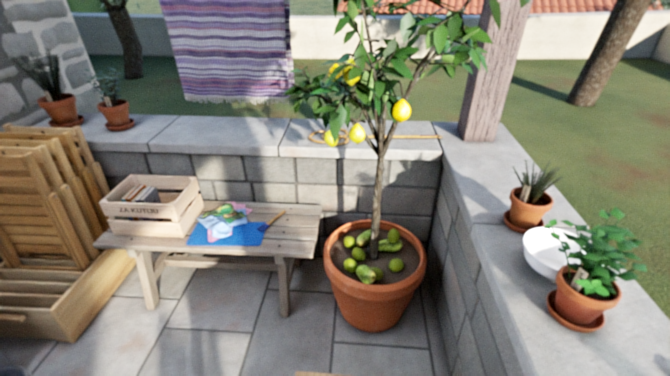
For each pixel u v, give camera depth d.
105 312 1.938
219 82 1.809
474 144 1.822
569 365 0.837
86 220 1.912
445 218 1.768
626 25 3.994
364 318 1.689
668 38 6.125
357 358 1.694
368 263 1.707
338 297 1.716
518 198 1.234
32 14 2.075
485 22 1.590
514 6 1.508
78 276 1.872
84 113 2.241
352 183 1.933
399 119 1.114
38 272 1.878
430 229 2.076
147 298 1.916
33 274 1.889
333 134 1.092
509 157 1.699
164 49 7.067
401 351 1.722
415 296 1.999
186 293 2.036
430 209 1.991
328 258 1.662
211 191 2.045
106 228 2.031
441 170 1.858
